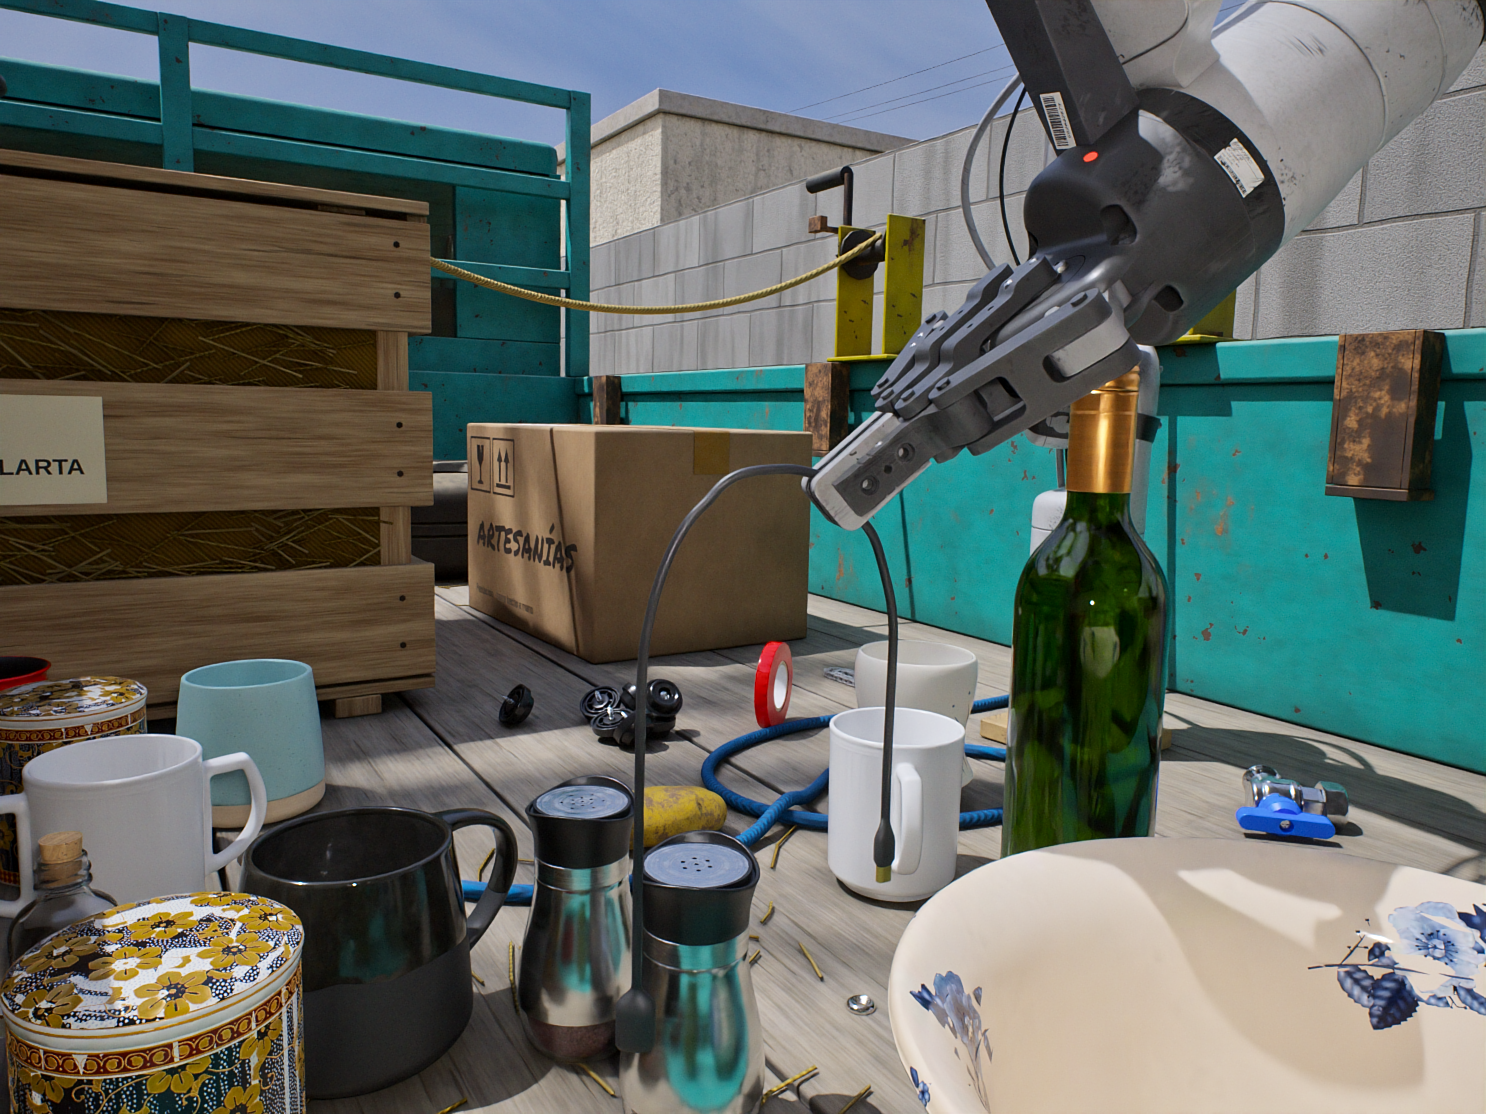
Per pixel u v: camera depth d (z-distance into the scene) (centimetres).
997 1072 30.3
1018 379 31.6
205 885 60.8
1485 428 84.2
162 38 194.6
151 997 30.5
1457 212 189.0
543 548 125.7
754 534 126.1
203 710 68.2
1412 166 195.1
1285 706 99.6
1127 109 34.5
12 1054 30.7
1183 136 33.0
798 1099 43.0
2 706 59.3
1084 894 35.1
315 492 90.7
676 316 446.3
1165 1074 35.0
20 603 80.3
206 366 86.3
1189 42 32.6
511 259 241.0
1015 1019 31.9
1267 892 35.7
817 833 70.7
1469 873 66.4
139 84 200.4
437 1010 43.0
